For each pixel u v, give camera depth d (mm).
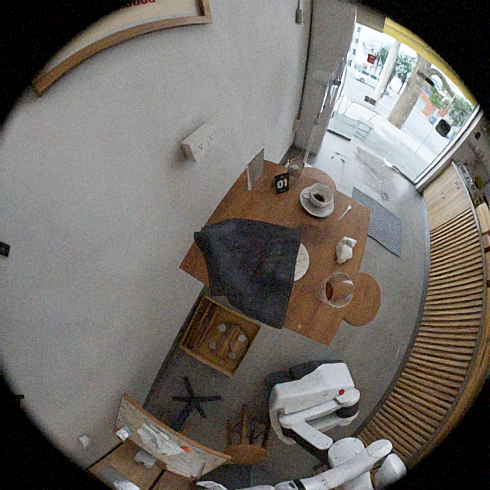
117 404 401
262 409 837
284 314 455
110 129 154
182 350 1028
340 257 471
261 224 545
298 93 808
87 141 127
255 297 474
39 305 106
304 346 990
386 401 583
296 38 267
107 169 200
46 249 123
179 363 993
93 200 202
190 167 430
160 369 891
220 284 495
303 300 464
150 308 557
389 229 1196
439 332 502
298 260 496
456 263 531
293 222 542
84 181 164
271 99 575
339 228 525
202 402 874
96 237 241
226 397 891
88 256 233
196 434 732
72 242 183
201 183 527
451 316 432
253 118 563
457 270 507
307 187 564
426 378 360
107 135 157
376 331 946
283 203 567
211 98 310
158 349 762
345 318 632
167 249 526
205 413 833
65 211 147
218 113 378
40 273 112
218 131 437
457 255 537
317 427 448
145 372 677
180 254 624
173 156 345
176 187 424
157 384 922
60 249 156
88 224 210
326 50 355
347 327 997
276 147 1063
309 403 556
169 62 133
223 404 867
